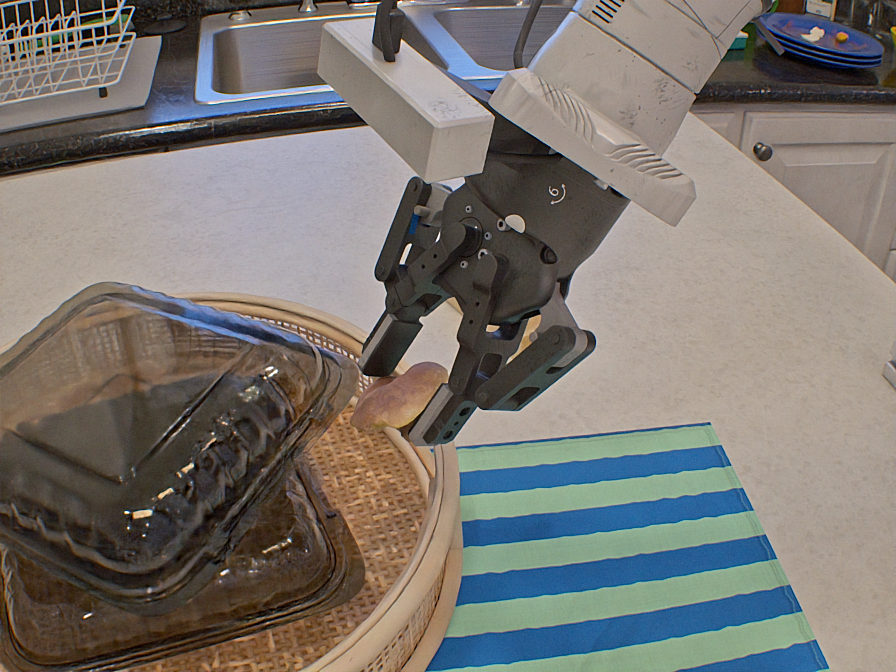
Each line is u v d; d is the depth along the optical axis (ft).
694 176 3.361
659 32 1.110
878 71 4.752
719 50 1.153
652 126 1.175
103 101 3.956
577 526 1.877
